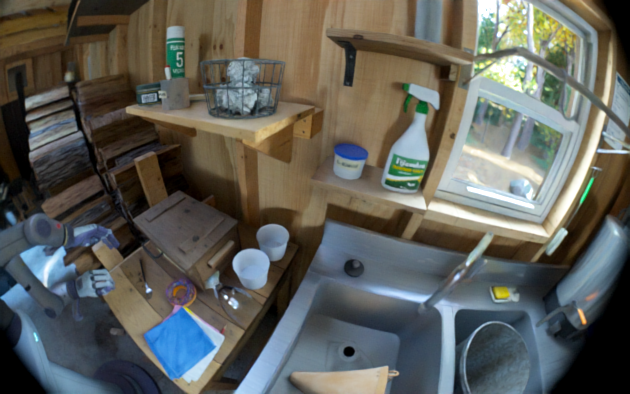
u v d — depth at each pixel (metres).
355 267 0.552
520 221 0.382
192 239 0.508
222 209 1.030
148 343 0.282
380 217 0.650
